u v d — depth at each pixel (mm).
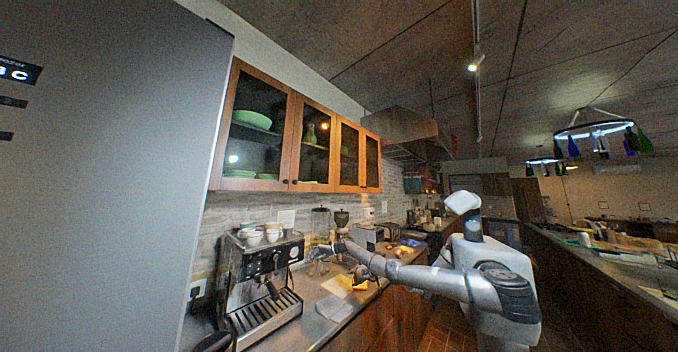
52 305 239
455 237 721
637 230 4526
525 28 1158
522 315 399
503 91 1877
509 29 1170
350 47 1363
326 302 847
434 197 5161
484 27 1163
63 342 242
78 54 277
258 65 1203
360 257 771
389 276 633
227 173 803
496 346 548
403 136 1733
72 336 248
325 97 1733
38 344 228
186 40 392
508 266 522
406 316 1342
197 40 409
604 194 4990
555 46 1287
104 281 274
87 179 272
